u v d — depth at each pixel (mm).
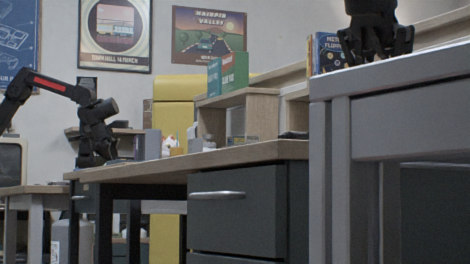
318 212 536
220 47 5550
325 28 5854
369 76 500
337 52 2014
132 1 5349
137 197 2207
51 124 5107
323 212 533
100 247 2157
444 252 1307
